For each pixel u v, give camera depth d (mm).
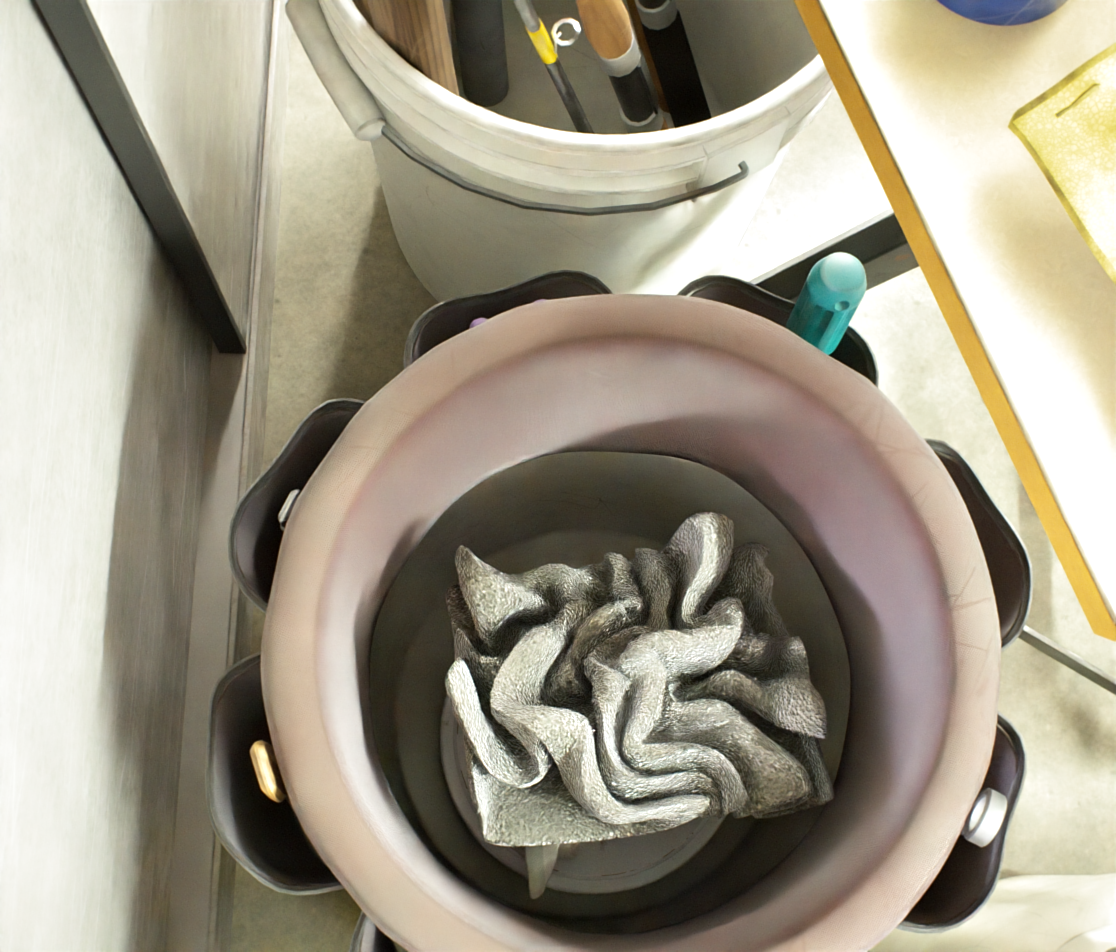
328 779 665
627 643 765
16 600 610
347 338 1100
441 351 712
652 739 756
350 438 700
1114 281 472
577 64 1149
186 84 797
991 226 502
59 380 660
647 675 747
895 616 766
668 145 747
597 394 783
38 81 618
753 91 1084
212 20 860
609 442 854
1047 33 519
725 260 1056
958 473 783
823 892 694
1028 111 478
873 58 514
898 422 714
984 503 774
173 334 883
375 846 659
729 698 764
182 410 914
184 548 931
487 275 976
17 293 600
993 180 506
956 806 675
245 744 823
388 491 736
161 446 860
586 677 774
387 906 654
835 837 763
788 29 990
